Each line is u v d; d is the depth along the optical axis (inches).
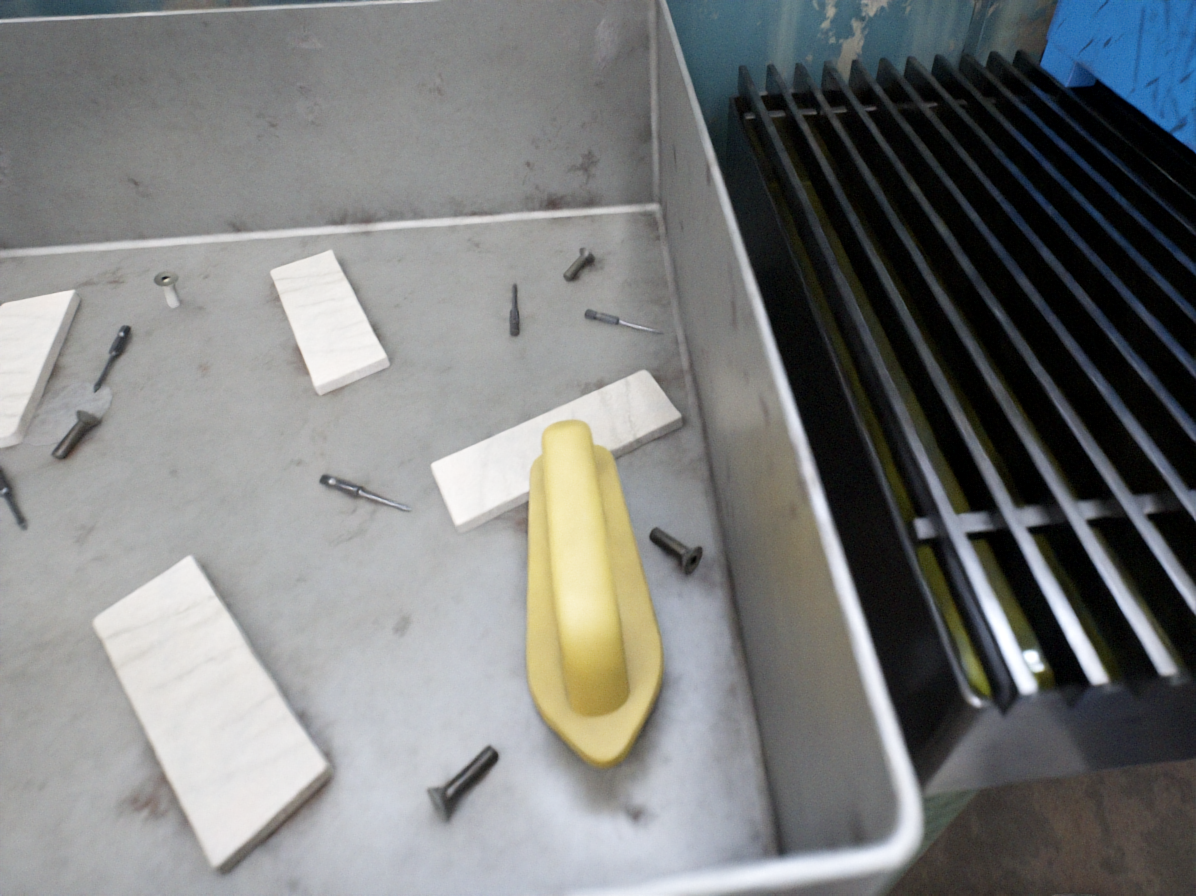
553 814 12.34
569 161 24.68
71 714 13.63
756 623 12.60
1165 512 11.05
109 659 14.38
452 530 16.44
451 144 23.79
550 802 12.47
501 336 21.22
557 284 22.99
